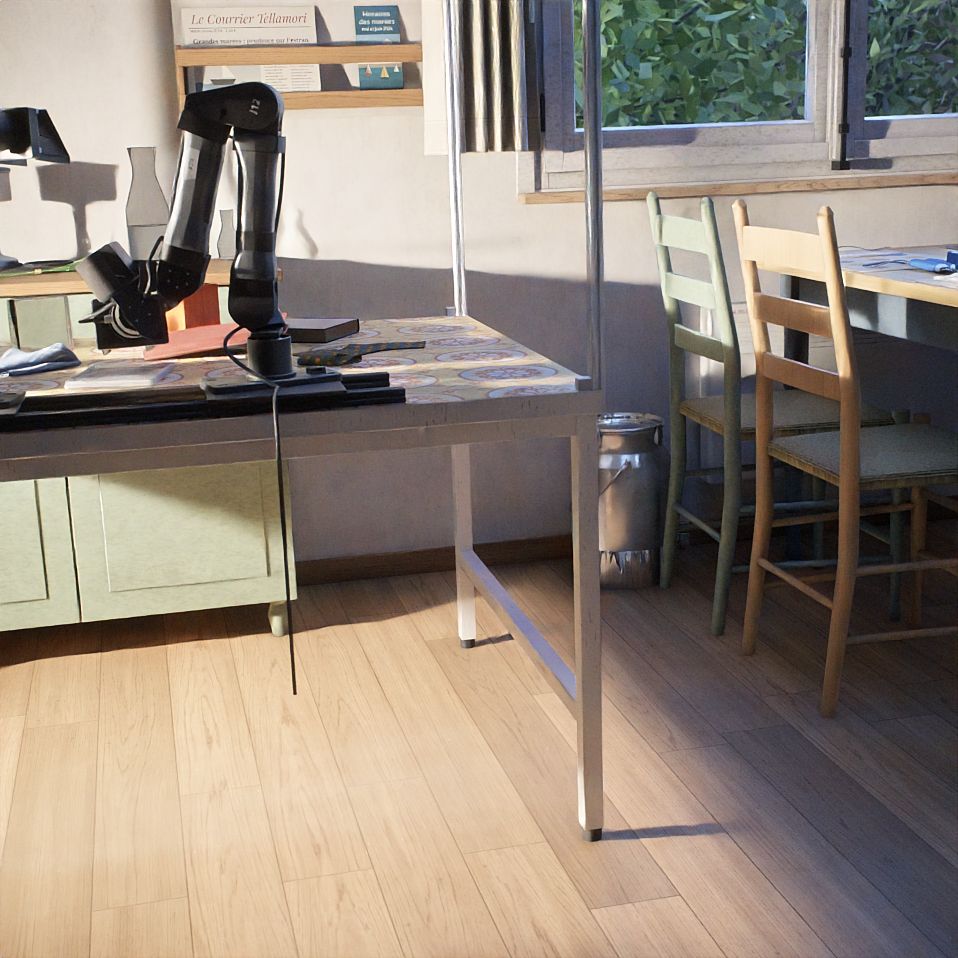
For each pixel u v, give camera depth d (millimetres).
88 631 3257
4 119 2106
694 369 3659
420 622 3236
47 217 3215
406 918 2022
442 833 2262
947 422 3769
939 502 2942
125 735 2680
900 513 3080
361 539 3548
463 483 2980
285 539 1938
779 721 2638
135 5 3164
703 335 3044
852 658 2933
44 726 2736
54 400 2032
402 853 2204
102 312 2076
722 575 3058
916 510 3024
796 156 3588
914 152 3660
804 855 2158
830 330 2510
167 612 3060
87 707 2819
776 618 3183
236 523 3050
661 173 3529
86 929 2027
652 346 3619
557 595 3390
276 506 3066
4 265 3055
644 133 3500
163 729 2700
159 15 3180
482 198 3436
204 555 3048
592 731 2178
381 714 2732
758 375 2844
